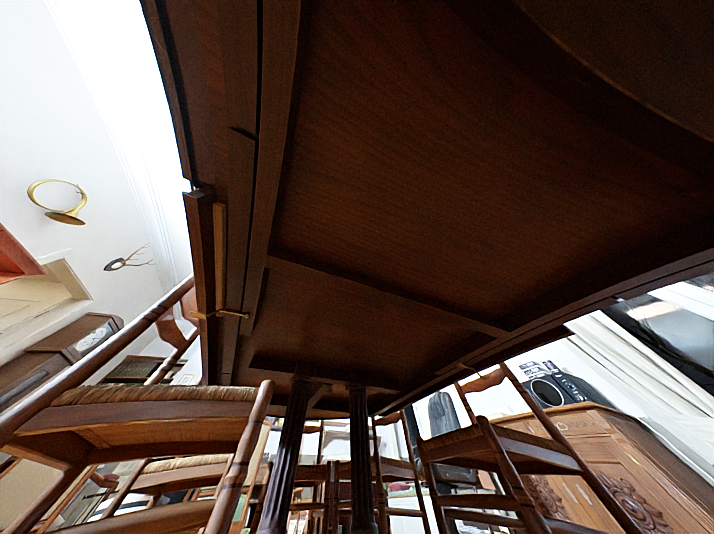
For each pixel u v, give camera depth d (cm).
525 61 30.4
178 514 32.3
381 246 53.4
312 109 34.6
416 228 49.8
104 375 366.4
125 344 45.9
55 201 222.5
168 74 32.1
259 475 333.3
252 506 338.7
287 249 53.8
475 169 41.1
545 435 206.2
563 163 41.2
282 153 33.5
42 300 272.1
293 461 72.6
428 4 28.6
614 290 56.1
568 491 190.5
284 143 32.6
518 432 67.3
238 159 34.2
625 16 26.0
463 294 66.7
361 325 79.0
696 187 44.9
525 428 218.6
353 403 95.4
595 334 225.9
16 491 183.6
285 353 93.6
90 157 234.5
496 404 286.3
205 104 34.6
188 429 53.0
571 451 71.0
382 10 28.7
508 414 239.1
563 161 41.0
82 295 281.8
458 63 31.8
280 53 26.7
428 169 40.8
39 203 214.4
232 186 37.1
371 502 74.3
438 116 35.4
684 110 31.6
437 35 30.1
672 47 27.9
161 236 339.6
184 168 39.9
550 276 61.1
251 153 33.6
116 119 240.8
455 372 93.6
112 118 238.8
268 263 49.4
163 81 32.6
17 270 202.2
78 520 268.6
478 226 49.7
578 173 42.5
